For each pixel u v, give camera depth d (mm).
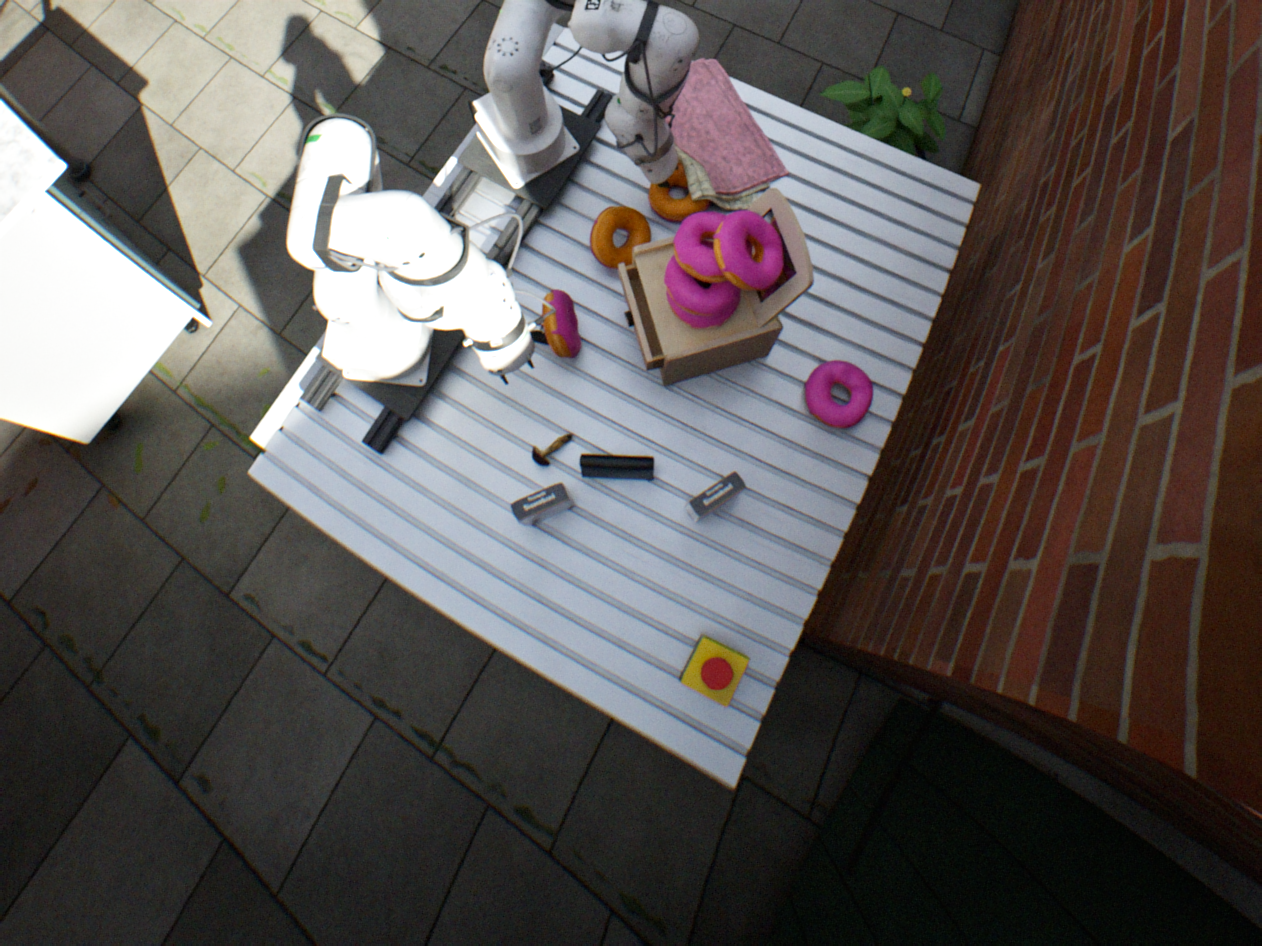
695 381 1204
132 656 1537
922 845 1072
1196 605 397
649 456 1077
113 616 1580
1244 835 415
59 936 1318
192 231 2201
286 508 1759
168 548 1675
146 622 1577
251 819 1387
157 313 1820
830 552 1042
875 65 2583
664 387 1198
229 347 2002
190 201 2259
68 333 1562
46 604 1589
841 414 1134
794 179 1427
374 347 1085
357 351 1113
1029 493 710
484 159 1392
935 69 2573
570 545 1052
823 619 1197
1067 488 635
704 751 884
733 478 1020
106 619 1576
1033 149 1492
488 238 1343
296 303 2091
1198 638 384
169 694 1499
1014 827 932
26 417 1520
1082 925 776
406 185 2320
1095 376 705
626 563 1036
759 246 1059
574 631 976
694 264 1045
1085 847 820
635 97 1157
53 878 1353
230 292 2097
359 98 2493
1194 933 679
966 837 999
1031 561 622
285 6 2704
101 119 2415
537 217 1360
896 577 965
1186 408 511
